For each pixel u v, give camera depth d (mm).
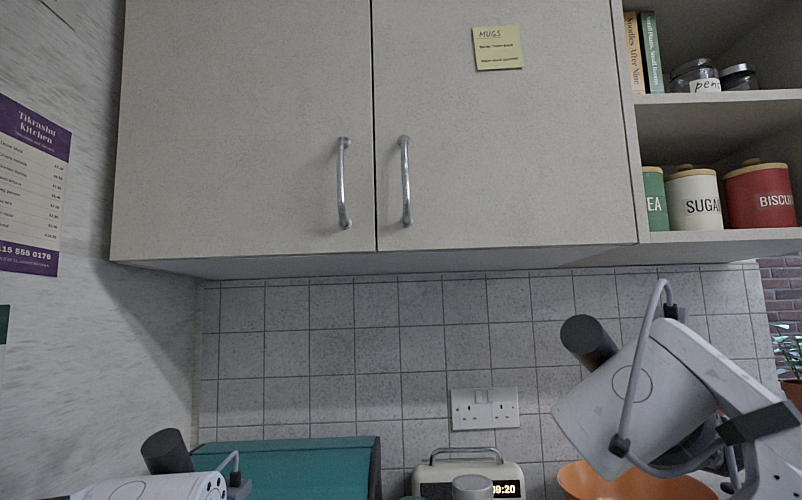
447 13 653
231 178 609
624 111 634
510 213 608
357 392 869
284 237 597
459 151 620
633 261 838
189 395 861
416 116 627
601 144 626
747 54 843
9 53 492
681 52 892
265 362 875
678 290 911
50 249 534
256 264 678
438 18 652
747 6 765
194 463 708
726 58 895
